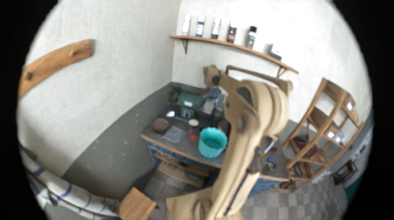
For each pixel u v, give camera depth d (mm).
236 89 192
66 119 208
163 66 809
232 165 115
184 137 822
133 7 287
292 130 875
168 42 726
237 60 751
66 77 171
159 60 725
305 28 334
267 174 590
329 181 874
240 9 493
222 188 128
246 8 470
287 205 860
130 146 692
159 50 671
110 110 451
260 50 636
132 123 664
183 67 932
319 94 518
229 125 981
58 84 144
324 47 307
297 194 964
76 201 148
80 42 161
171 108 1099
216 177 812
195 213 308
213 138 817
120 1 204
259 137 153
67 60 144
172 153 832
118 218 541
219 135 776
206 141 818
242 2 447
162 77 859
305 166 905
